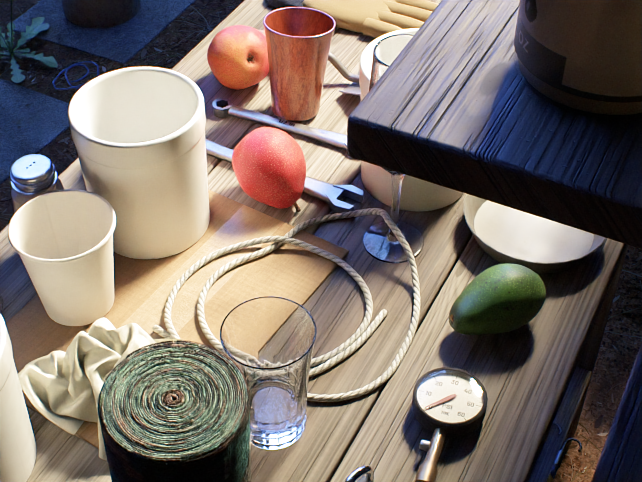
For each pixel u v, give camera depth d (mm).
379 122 427
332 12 1259
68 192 902
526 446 827
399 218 1021
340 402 859
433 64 457
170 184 918
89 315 907
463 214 1025
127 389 685
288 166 991
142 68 958
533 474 1534
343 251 982
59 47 2783
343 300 942
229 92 1173
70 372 817
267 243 990
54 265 846
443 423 816
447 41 471
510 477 806
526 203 414
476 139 419
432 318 926
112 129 986
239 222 1011
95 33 2826
